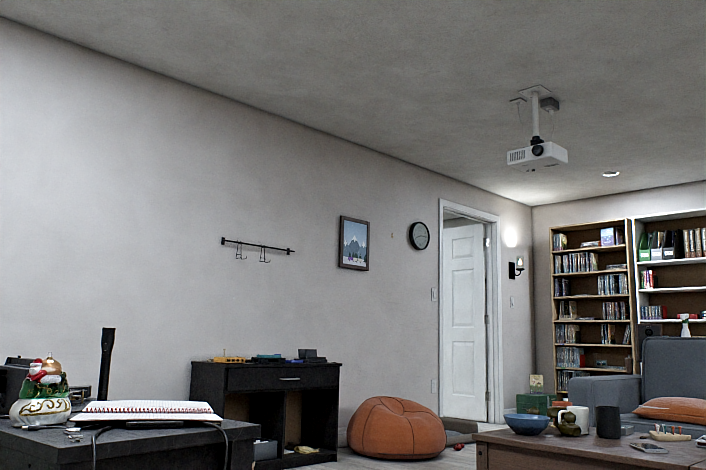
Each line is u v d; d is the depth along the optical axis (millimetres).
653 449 1861
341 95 3886
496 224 6213
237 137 3997
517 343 6266
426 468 3674
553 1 2768
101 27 3111
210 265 3743
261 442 3556
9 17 3037
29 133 3070
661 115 4073
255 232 4018
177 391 3494
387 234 4977
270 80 3691
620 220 5793
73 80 3260
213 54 3373
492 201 6219
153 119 3574
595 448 1916
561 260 6216
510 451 2069
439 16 2920
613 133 4436
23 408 1092
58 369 1150
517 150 3655
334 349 4413
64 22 3072
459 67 3450
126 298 3338
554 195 6284
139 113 3514
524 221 6655
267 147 4170
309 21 2998
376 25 3019
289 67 3508
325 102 4007
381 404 4147
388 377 4796
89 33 3177
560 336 6060
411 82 3665
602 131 4401
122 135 3425
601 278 5838
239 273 3891
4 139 2983
